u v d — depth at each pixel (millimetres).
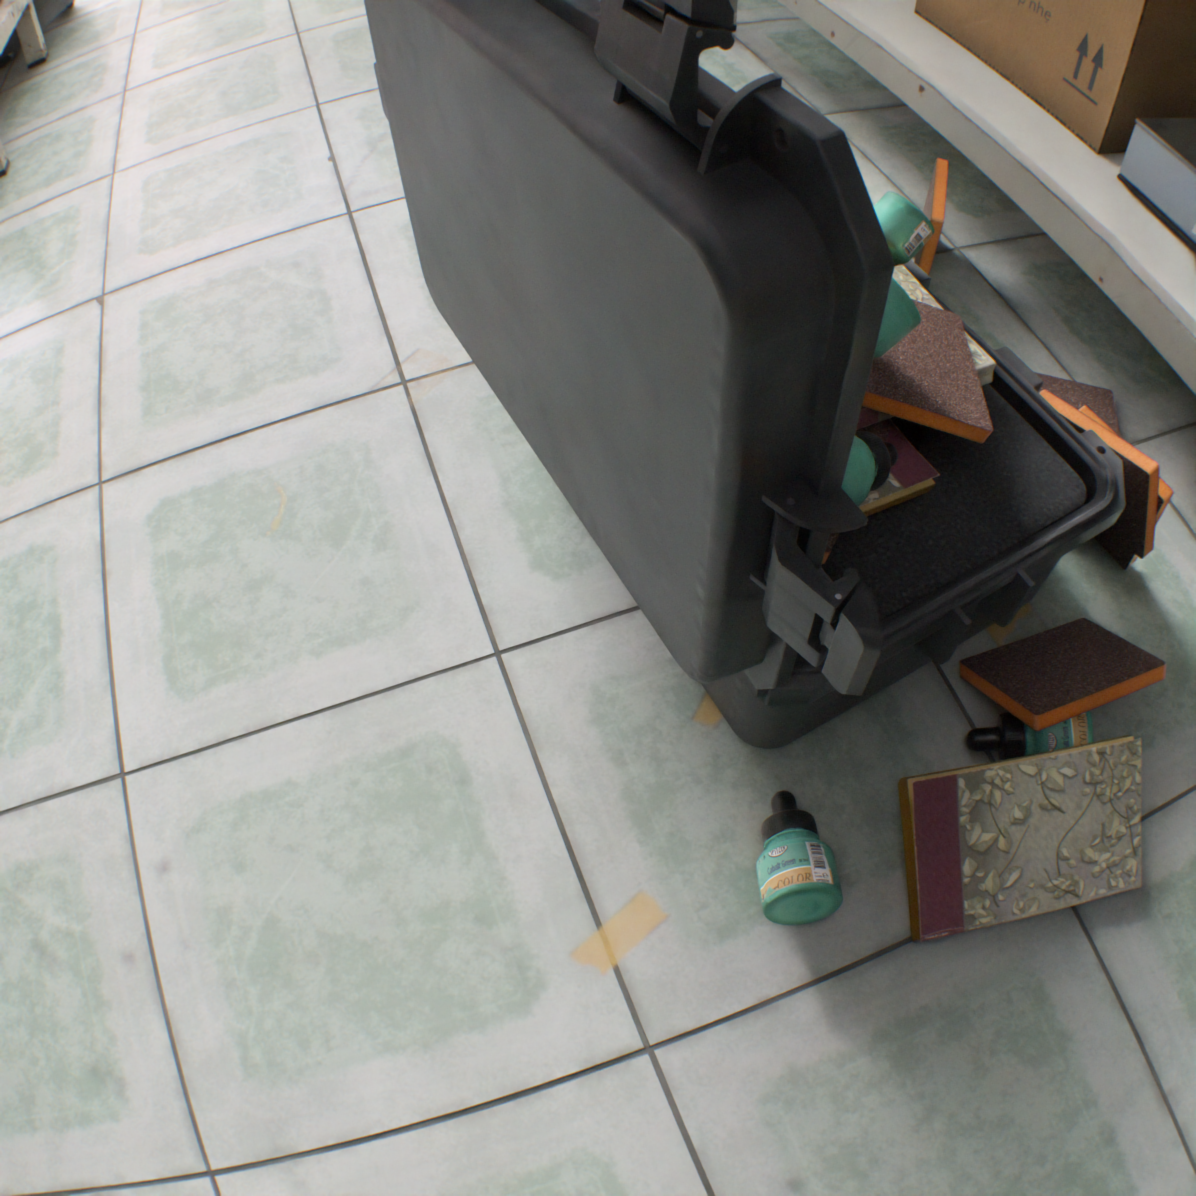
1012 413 659
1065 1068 528
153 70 1272
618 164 296
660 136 297
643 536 461
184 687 682
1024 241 967
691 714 670
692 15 238
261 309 910
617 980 572
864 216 259
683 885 605
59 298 945
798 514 353
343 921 591
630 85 279
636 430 400
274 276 938
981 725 662
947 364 606
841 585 343
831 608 341
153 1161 494
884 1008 558
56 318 926
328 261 947
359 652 698
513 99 346
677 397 343
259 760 652
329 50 1243
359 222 984
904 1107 523
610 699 677
